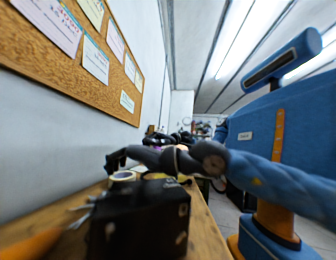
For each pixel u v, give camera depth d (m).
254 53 1.188
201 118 3.380
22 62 0.159
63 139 0.233
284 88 0.299
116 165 0.201
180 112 2.087
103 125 0.350
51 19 0.186
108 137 0.380
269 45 1.086
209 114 3.344
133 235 0.102
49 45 0.188
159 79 1.056
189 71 1.574
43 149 0.200
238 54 1.221
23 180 0.178
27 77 0.168
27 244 0.103
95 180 0.338
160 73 1.074
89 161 0.308
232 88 1.887
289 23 0.892
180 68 1.532
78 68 0.242
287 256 0.257
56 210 0.194
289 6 0.800
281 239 0.287
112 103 0.371
